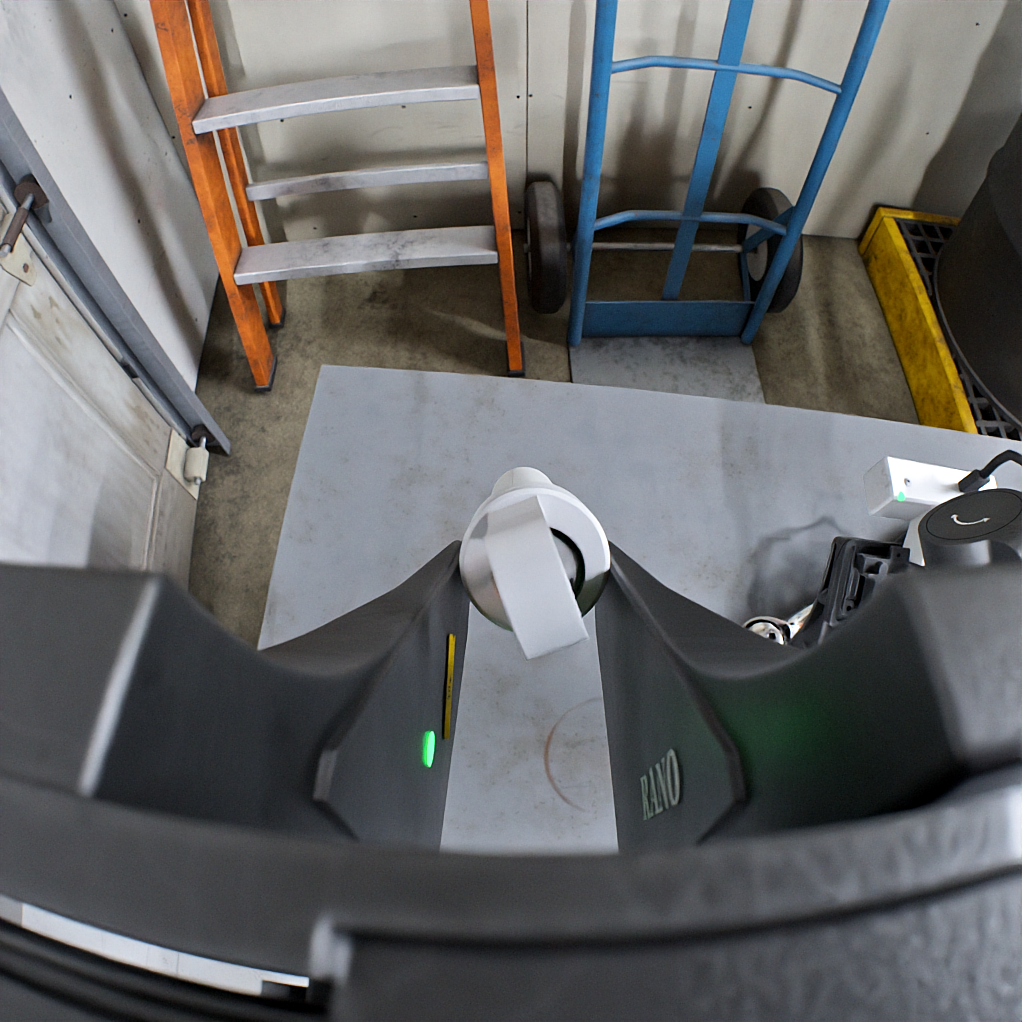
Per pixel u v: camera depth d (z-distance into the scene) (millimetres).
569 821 476
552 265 1182
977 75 965
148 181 1075
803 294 1392
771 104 1123
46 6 666
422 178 1106
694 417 603
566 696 514
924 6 856
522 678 520
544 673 521
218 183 965
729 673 57
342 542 567
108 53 864
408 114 1162
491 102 846
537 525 89
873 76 1026
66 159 806
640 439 596
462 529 568
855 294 1394
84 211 876
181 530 1160
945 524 270
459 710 512
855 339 1346
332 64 1043
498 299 1396
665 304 1255
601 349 1336
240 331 1178
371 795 66
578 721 506
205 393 1333
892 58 978
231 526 1220
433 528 569
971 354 1111
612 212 1413
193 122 828
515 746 500
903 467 340
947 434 590
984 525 250
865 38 677
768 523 562
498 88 1116
